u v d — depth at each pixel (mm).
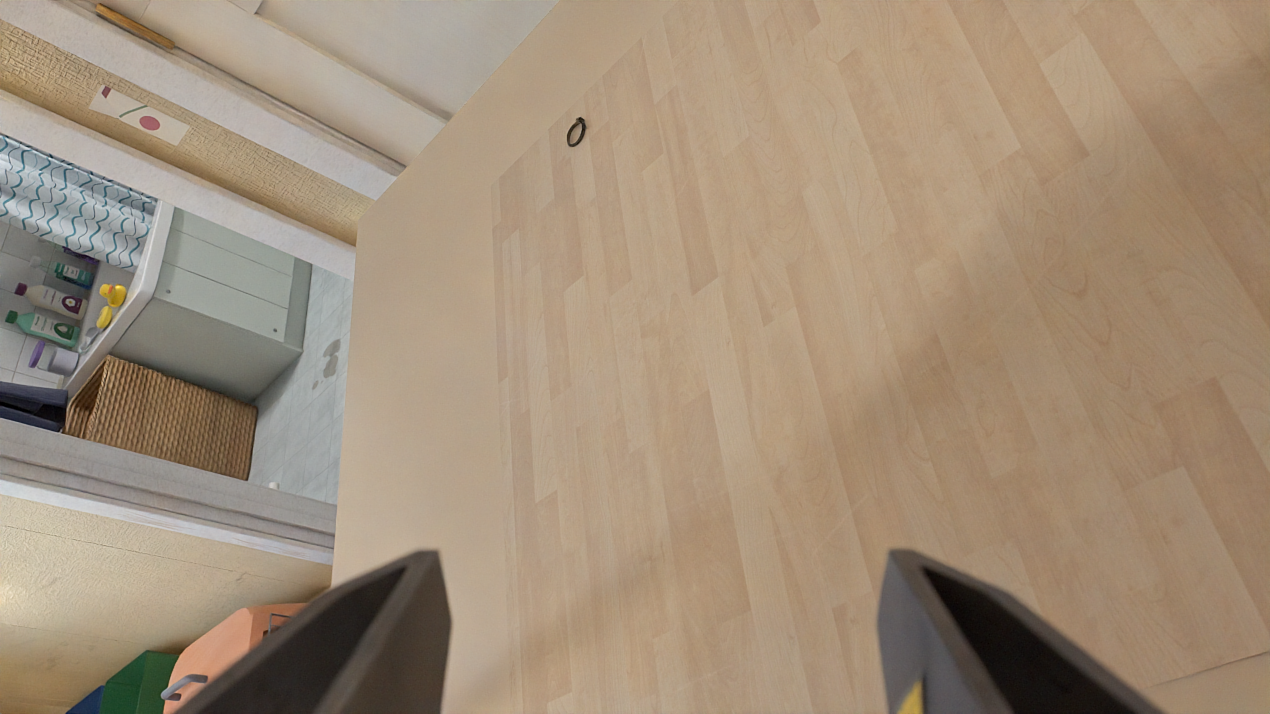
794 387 511
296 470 2900
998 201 455
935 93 507
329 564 2186
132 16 1042
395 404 858
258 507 2055
